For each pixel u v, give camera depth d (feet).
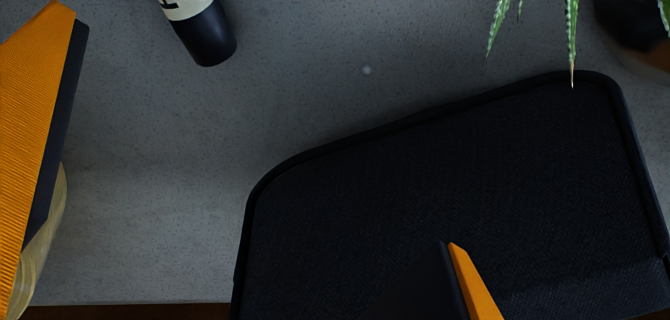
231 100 1.245
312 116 1.256
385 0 1.151
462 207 1.047
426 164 1.125
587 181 1.001
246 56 1.204
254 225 1.183
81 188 1.343
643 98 1.222
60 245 1.409
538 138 1.080
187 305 1.768
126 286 1.455
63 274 1.445
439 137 1.154
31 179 0.241
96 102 1.254
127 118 1.268
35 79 0.278
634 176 0.996
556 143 1.062
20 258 1.206
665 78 1.166
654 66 1.148
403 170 1.133
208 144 1.289
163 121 1.269
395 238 1.053
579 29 1.165
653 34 1.109
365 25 1.172
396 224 1.069
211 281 1.443
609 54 1.185
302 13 1.165
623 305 0.943
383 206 1.100
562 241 0.957
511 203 1.020
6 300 0.204
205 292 1.457
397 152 1.164
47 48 0.296
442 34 1.176
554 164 1.038
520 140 1.090
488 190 1.049
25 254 1.203
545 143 1.069
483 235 1.003
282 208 1.174
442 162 1.116
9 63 0.275
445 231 1.030
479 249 0.992
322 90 1.231
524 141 1.086
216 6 1.119
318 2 1.156
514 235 0.986
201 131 1.277
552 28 1.166
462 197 1.058
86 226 1.385
